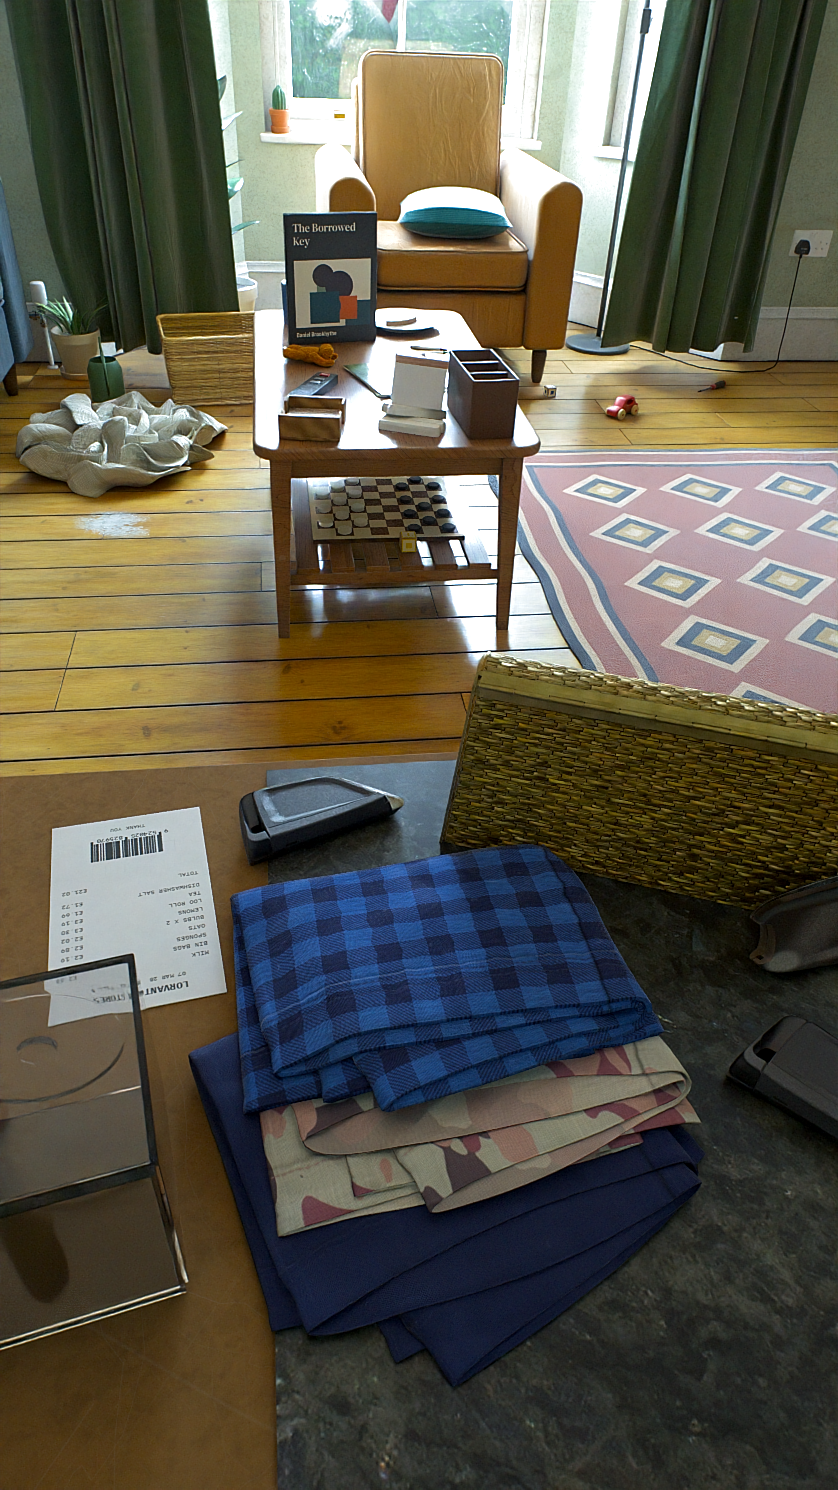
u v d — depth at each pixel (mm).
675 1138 349
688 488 2713
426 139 3380
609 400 3327
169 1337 297
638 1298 308
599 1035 356
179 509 2498
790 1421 283
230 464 2749
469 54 3301
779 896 405
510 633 2065
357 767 516
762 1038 374
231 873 454
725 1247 322
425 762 521
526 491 2654
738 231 3321
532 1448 275
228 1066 359
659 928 433
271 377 2060
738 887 439
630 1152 337
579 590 2212
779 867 428
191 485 2622
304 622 2072
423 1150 329
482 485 2696
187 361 3021
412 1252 308
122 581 2183
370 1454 272
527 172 3260
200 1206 329
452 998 358
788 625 2120
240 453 2818
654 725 408
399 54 3279
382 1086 334
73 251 3133
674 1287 311
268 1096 342
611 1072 353
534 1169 327
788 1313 306
